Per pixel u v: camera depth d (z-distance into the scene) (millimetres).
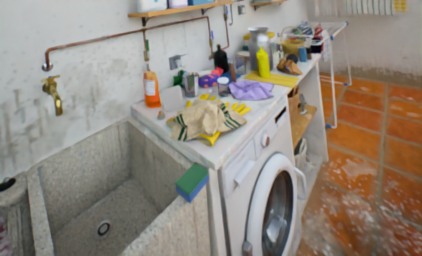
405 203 1265
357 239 1115
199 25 1569
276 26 2534
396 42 2656
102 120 1024
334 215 1242
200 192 642
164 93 1040
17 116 804
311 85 1649
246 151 818
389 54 2714
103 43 1056
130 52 1157
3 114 777
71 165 884
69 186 870
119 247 751
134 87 1157
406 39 2587
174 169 775
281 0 2123
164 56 1318
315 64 1614
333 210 1270
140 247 501
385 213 1223
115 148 1018
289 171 994
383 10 2249
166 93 1037
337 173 1515
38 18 875
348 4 2477
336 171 1532
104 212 887
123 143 1048
